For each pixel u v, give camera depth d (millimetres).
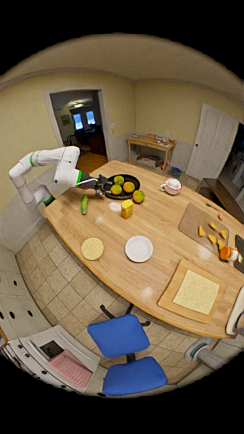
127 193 713
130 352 305
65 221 614
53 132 1045
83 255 458
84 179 518
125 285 389
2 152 571
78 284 1118
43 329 470
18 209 1180
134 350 316
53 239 1534
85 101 2953
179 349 366
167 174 2377
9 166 772
